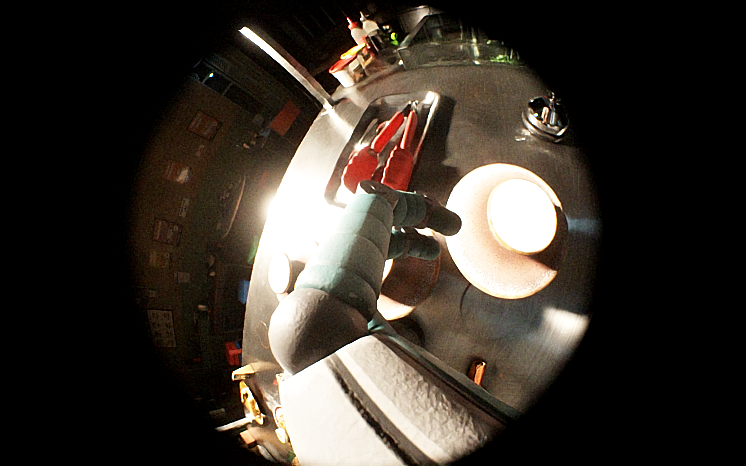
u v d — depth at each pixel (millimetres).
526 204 65
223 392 1768
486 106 176
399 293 115
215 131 1462
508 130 155
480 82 183
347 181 247
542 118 98
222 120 1477
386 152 262
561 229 60
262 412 318
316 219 316
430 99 231
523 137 140
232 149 1821
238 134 1797
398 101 274
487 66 174
